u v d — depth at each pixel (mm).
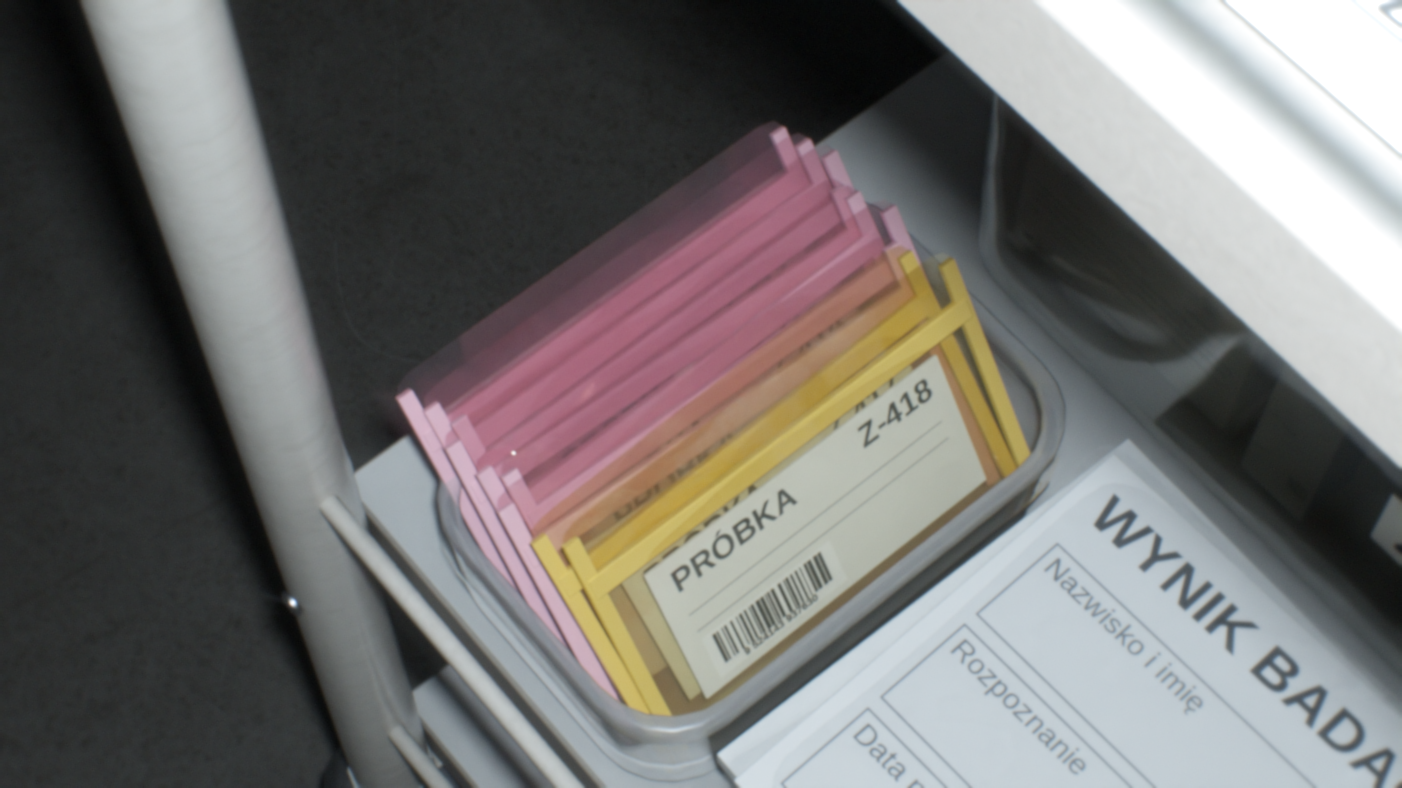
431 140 1033
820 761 570
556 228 1013
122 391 977
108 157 1028
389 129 1036
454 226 1013
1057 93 234
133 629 929
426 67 1050
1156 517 599
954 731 573
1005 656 582
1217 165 219
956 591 590
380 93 1044
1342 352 221
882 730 573
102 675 921
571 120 1038
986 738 573
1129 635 585
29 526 949
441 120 1038
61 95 1043
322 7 1065
